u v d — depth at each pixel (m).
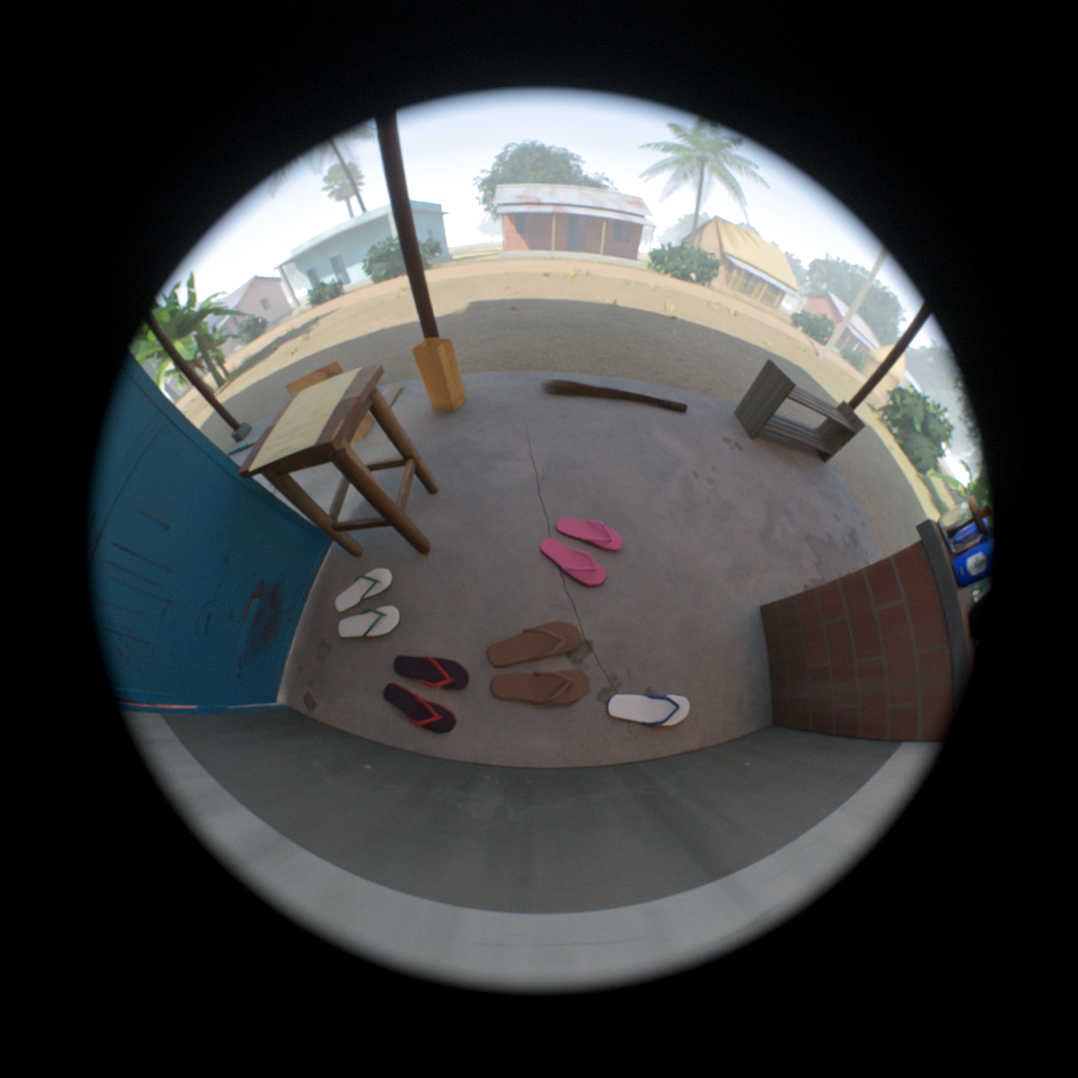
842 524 0.865
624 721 0.560
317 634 0.630
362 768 0.354
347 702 0.548
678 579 0.740
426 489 0.851
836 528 0.851
